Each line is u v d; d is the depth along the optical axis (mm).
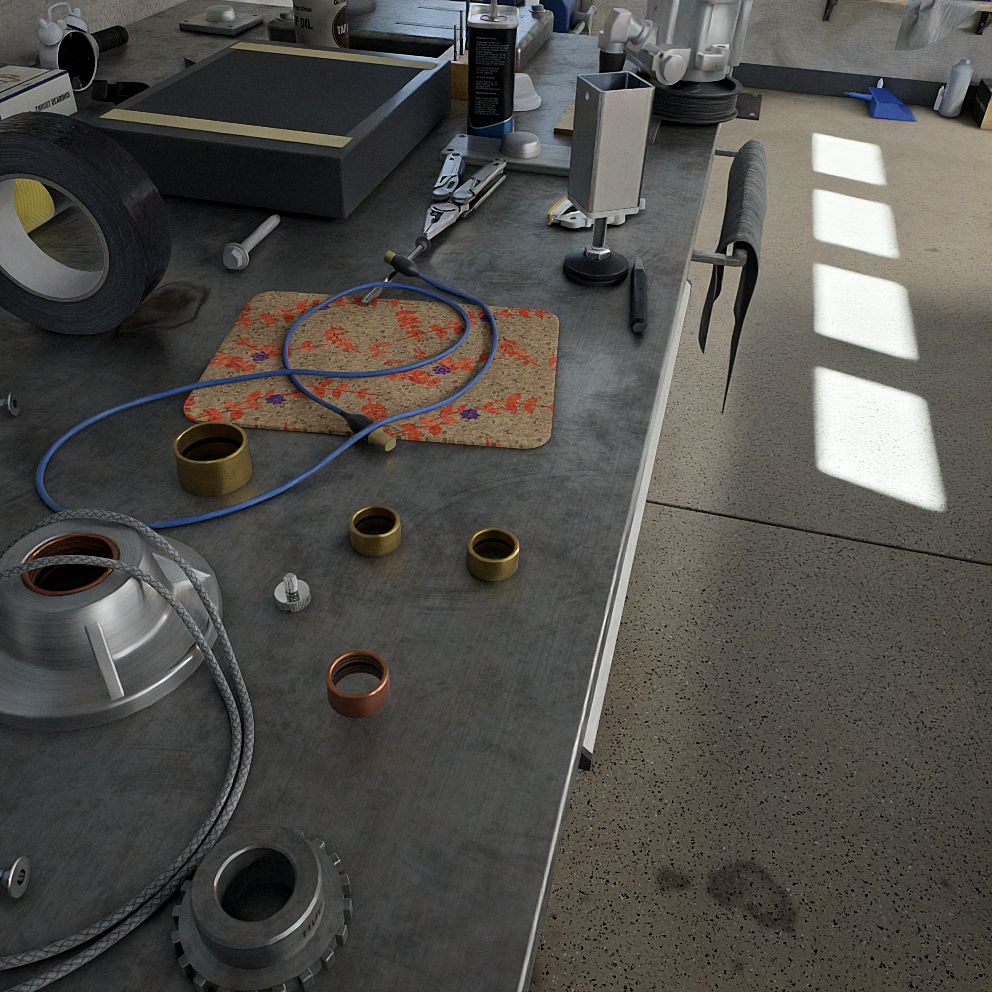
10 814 344
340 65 917
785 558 1791
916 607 1700
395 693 392
